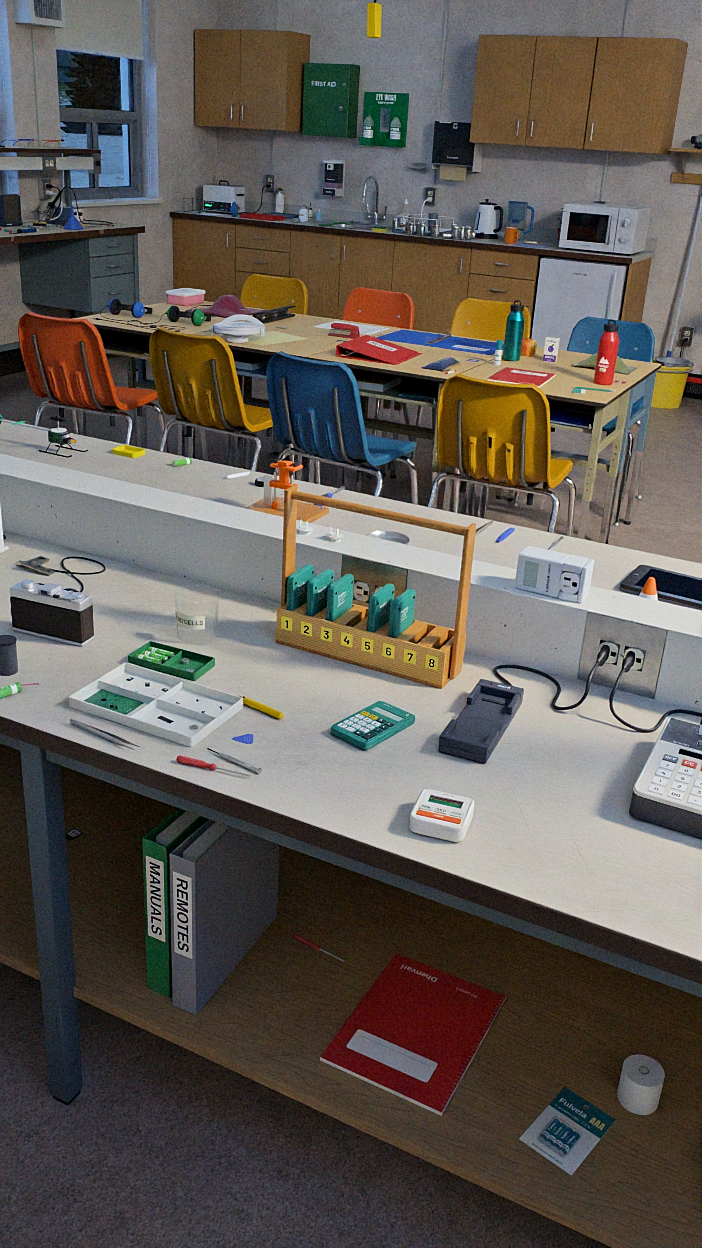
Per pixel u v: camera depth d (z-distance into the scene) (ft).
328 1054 5.369
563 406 13.827
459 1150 4.930
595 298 22.058
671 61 20.790
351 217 25.851
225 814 4.645
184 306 17.085
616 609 5.392
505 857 4.137
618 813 4.450
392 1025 5.565
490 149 23.896
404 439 19.283
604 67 21.355
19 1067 6.200
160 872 5.367
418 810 4.252
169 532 6.404
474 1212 5.519
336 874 6.703
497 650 5.674
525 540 7.409
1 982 6.794
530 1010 5.745
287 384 12.511
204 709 5.037
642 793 4.351
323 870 6.732
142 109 24.694
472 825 4.317
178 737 4.750
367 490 16.446
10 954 5.917
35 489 6.775
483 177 24.177
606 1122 5.110
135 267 22.327
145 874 5.424
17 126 21.020
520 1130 5.047
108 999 5.655
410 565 5.788
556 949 6.189
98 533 6.664
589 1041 5.569
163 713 4.983
